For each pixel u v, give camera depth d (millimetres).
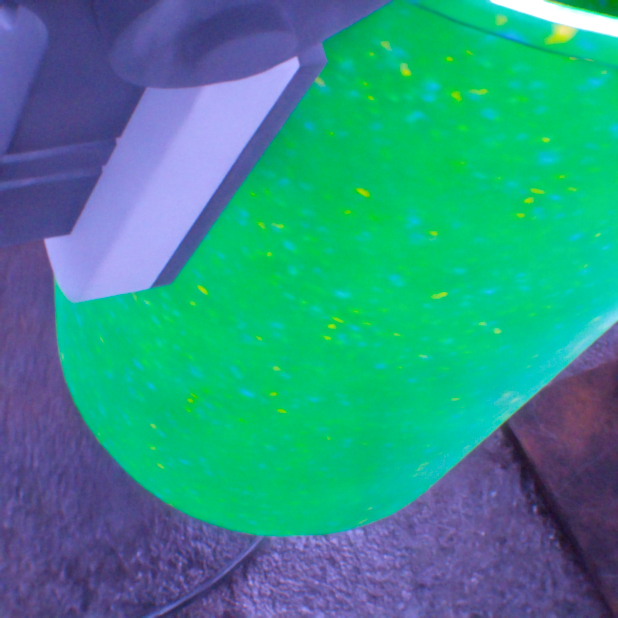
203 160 101
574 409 544
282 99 96
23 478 387
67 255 120
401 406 163
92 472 392
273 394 163
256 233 141
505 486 535
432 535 525
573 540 526
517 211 129
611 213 131
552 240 134
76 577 445
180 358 166
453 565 521
